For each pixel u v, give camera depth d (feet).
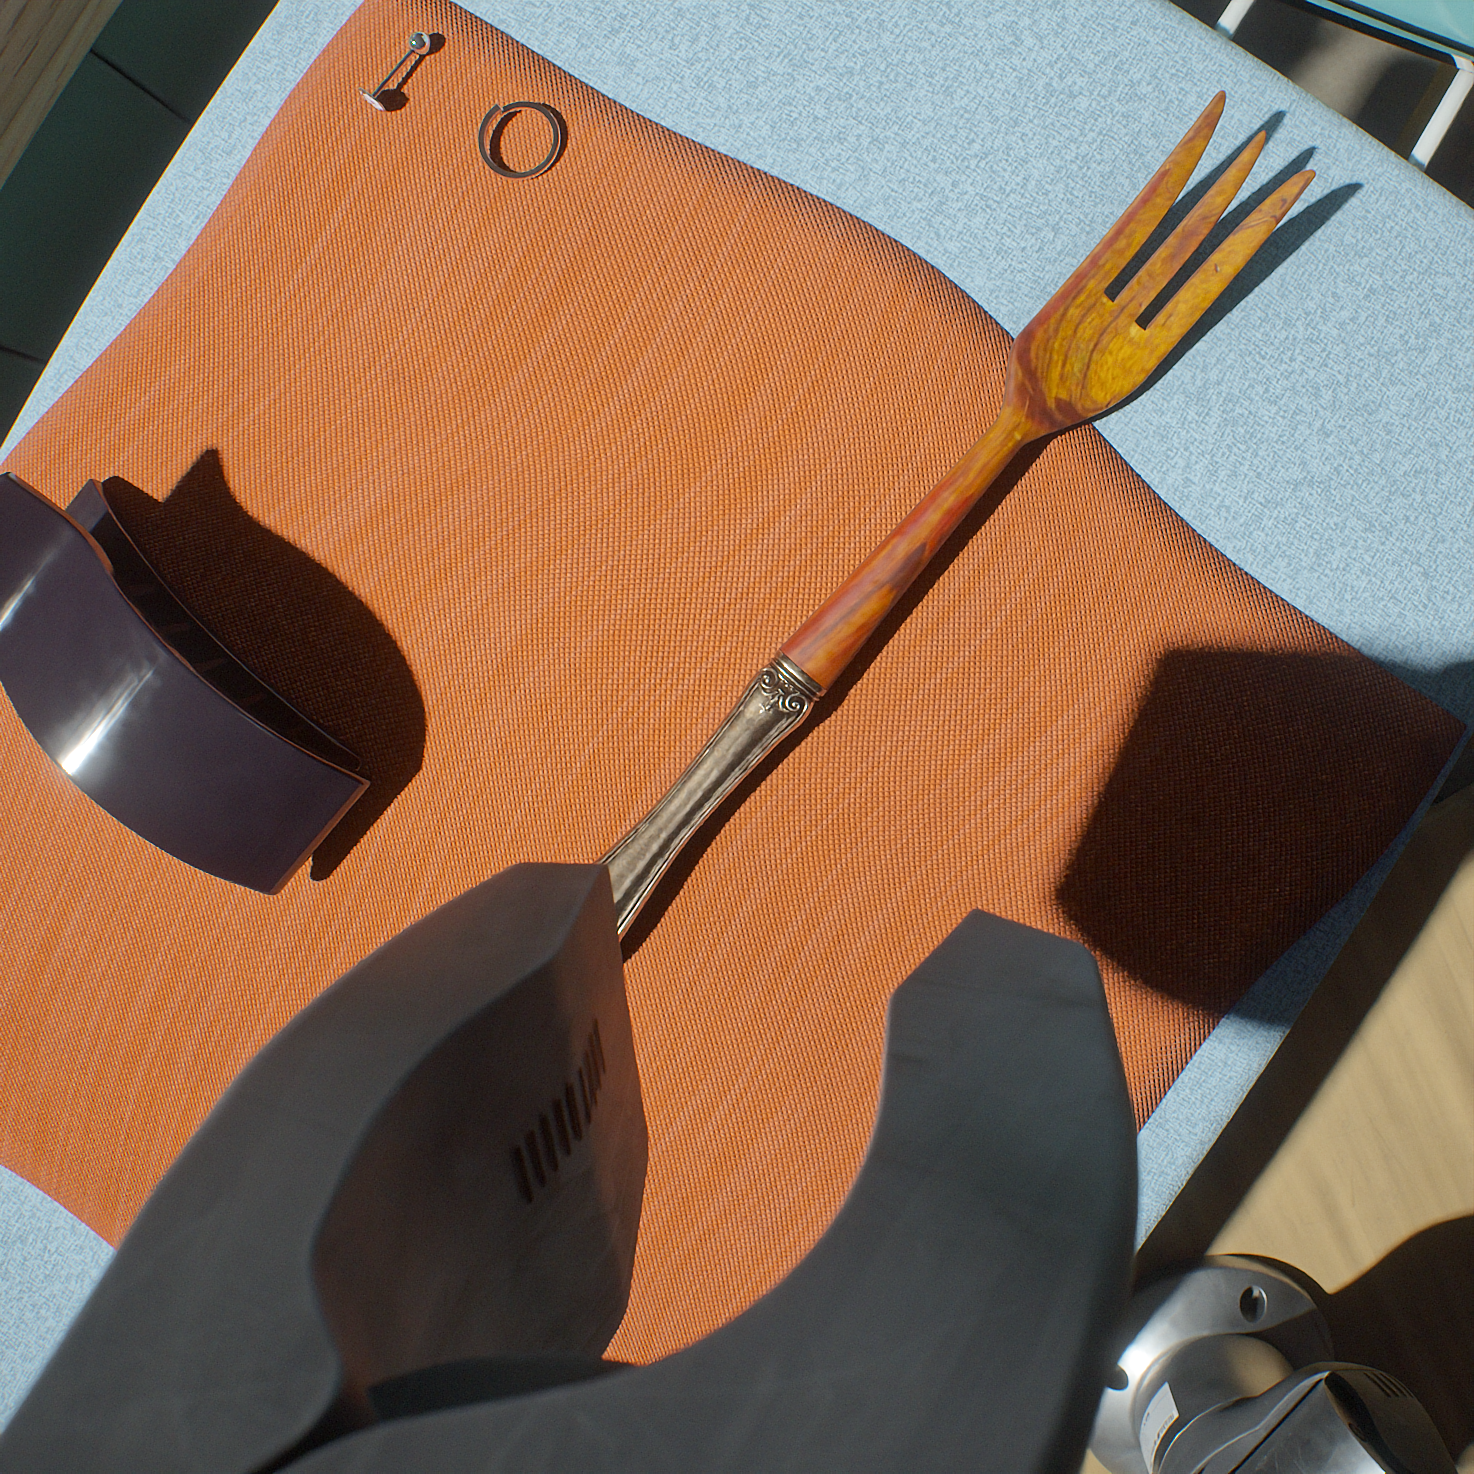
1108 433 0.873
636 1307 0.872
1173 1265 1.304
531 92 0.853
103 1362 0.223
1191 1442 1.096
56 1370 0.220
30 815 0.850
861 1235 0.273
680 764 0.866
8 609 0.743
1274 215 0.814
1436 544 0.882
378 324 0.853
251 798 0.770
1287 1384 1.060
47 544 0.742
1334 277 0.876
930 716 0.871
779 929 0.871
